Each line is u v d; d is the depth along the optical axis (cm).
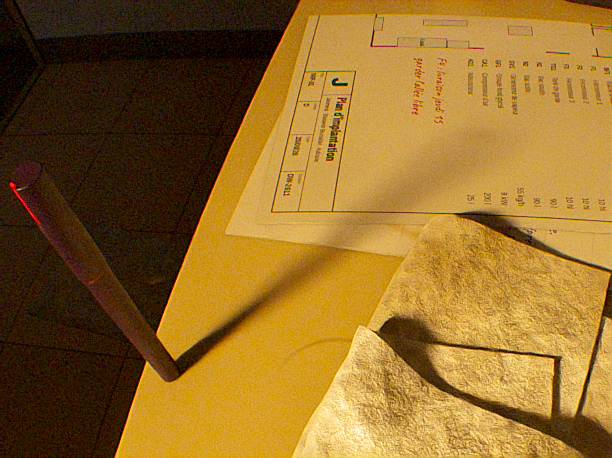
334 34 42.4
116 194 132.1
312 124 38.4
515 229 35.1
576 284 33.1
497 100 39.4
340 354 32.0
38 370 114.0
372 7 44.4
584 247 34.7
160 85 147.7
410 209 35.5
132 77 149.5
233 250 34.6
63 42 146.6
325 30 42.6
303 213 35.3
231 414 30.6
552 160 37.3
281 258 34.4
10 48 136.6
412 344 30.7
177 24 142.2
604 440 29.9
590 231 35.1
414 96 39.5
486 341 31.6
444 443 27.7
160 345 28.8
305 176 36.5
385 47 41.7
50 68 153.1
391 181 36.3
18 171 18.2
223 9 137.9
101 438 108.5
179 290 33.5
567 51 41.9
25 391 112.1
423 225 35.1
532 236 34.9
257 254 34.5
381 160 37.0
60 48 148.5
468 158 37.2
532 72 40.8
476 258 32.8
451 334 31.6
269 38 144.8
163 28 143.4
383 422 27.9
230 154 37.8
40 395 111.8
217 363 31.7
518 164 37.0
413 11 44.2
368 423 27.7
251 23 141.5
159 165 135.6
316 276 33.9
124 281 121.7
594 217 35.5
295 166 36.8
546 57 41.5
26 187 17.9
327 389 31.2
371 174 36.6
